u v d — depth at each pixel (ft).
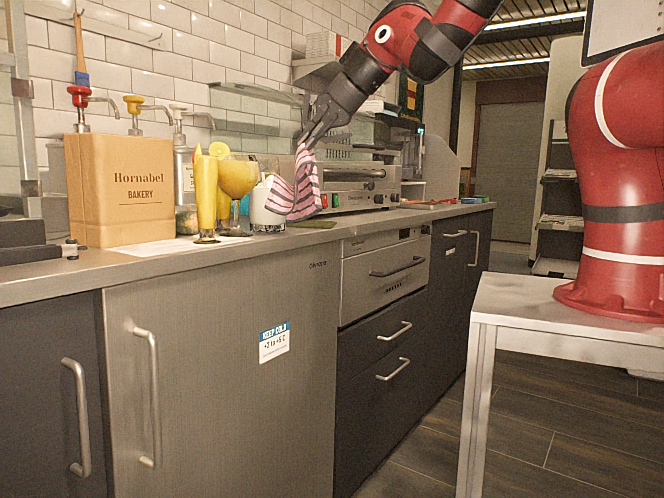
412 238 5.148
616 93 1.933
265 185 3.242
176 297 2.492
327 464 4.122
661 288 2.233
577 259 10.816
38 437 1.965
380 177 5.613
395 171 5.510
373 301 4.512
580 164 2.381
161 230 2.819
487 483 5.326
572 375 8.296
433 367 6.304
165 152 2.781
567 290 2.618
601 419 6.807
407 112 9.821
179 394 2.590
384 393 5.004
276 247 3.081
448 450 5.943
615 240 2.292
